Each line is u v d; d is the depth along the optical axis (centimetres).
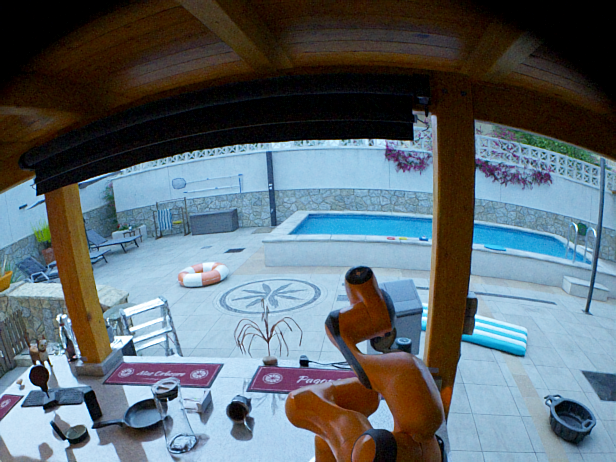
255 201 967.2
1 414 170.0
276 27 87.4
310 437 147.2
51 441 151.0
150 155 125.5
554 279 568.5
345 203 932.6
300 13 77.0
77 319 181.3
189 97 106.0
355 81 96.5
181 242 926.2
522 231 789.3
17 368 424.0
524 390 322.6
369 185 896.5
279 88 101.9
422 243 590.3
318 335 426.7
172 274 676.5
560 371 346.1
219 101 107.6
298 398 99.7
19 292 423.8
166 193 982.6
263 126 116.0
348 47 105.3
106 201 1178.1
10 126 115.4
